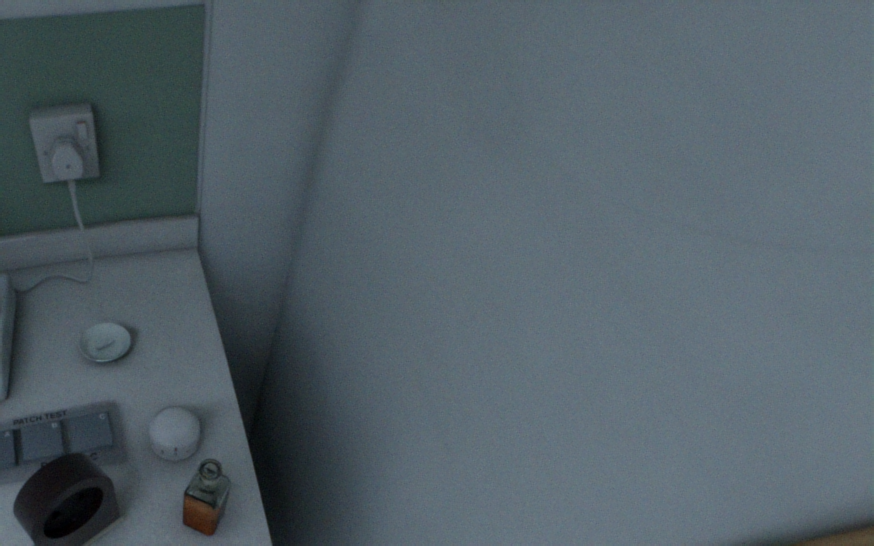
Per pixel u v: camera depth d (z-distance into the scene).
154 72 0.579
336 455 0.844
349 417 0.767
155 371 0.723
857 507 0.223
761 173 0.241
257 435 1.368
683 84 0.267
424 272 0.507
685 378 0.275
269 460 1.283
